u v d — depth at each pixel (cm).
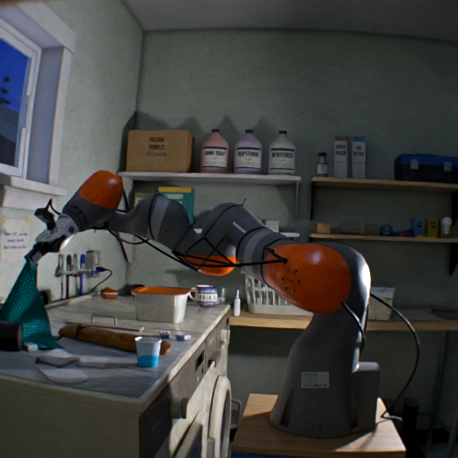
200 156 289.0
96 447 81.6
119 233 268.0
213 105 289.4
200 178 268.2
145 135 265.6
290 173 263.5
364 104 279.8
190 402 127.8
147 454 81.4
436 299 270.9
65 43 184.3
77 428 82.1
